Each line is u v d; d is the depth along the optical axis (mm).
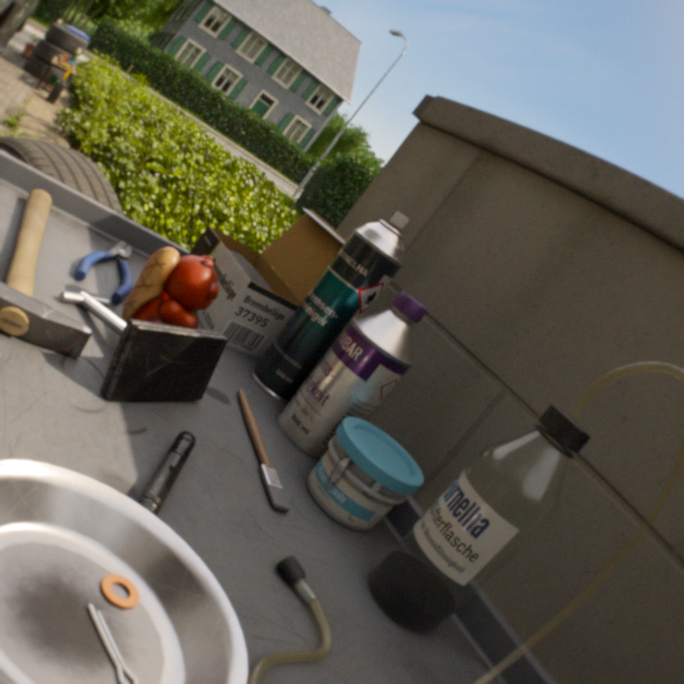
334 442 484
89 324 470
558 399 518
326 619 336
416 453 614
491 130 696
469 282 650
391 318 534
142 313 511
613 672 363
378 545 471
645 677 337
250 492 418
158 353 413
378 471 443
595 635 394
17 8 3100
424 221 741
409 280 721
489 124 702
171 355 427
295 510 437
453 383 614
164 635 230
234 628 232
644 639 358
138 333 385
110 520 256
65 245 577
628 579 397
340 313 591
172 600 247
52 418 329
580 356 517
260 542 369
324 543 420
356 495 454
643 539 404
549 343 547
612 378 484
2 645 158
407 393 655
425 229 734
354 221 848
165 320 510
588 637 398
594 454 470
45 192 602
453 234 696
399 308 533
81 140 4966
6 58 6867
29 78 6584
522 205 633
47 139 4427
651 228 493
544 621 435
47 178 623
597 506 448
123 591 238
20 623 176
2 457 267
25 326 364
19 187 610
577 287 545
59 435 321
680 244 463
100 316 471
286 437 547
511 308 596
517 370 563
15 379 332
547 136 625
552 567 454
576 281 548
